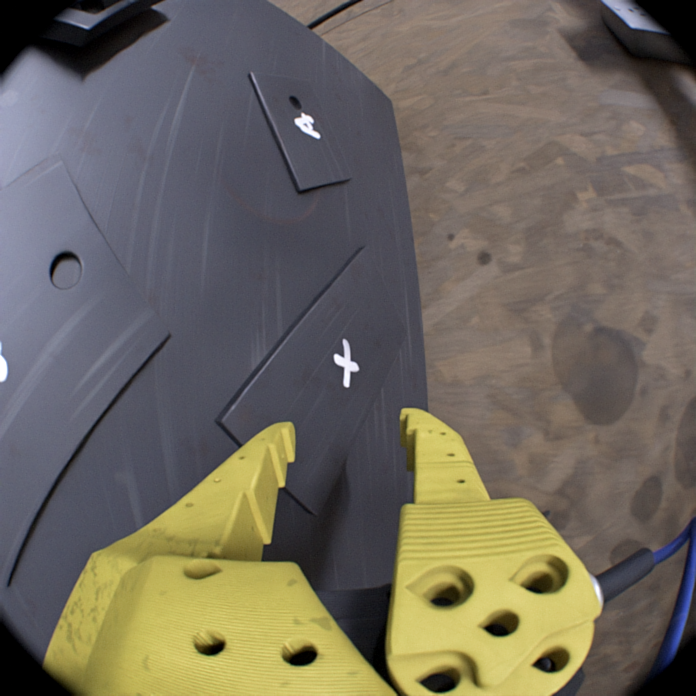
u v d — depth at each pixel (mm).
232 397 107
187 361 96
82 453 64
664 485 141
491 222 227
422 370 230
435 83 249
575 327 193
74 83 51
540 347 207
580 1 127
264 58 126
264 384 114
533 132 201
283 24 137
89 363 67
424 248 260
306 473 125
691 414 134
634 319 166
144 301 82
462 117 236
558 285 200
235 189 114
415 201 264
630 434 164
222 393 105
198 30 89
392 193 223
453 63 236
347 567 145
